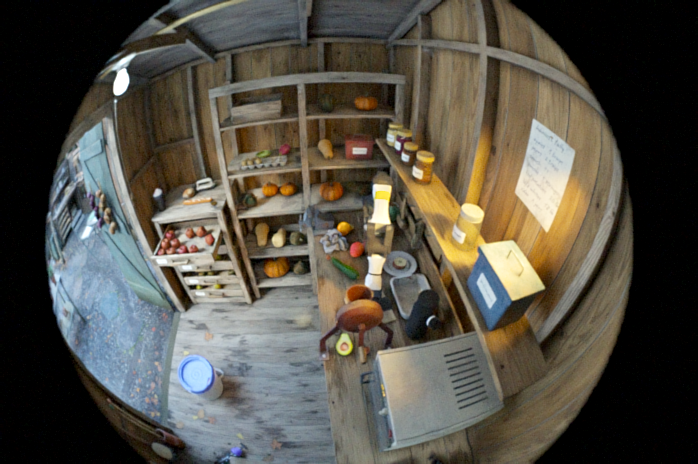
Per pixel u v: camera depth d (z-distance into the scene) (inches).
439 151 48.34
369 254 39.52
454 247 31.70
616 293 9.82
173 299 81.74
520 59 16.43
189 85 57.13
